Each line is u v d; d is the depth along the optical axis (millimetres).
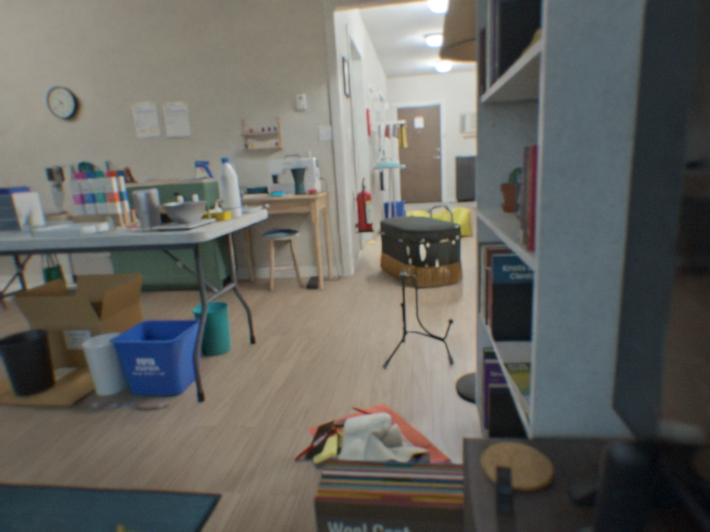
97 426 1744
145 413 1817
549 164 646
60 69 3741
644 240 548
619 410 635
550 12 599
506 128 1345
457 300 2989
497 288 1231
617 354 635
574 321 696
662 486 545
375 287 3424
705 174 428
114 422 1765
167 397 1936
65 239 1706
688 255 459
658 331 522
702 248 435
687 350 465
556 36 605
